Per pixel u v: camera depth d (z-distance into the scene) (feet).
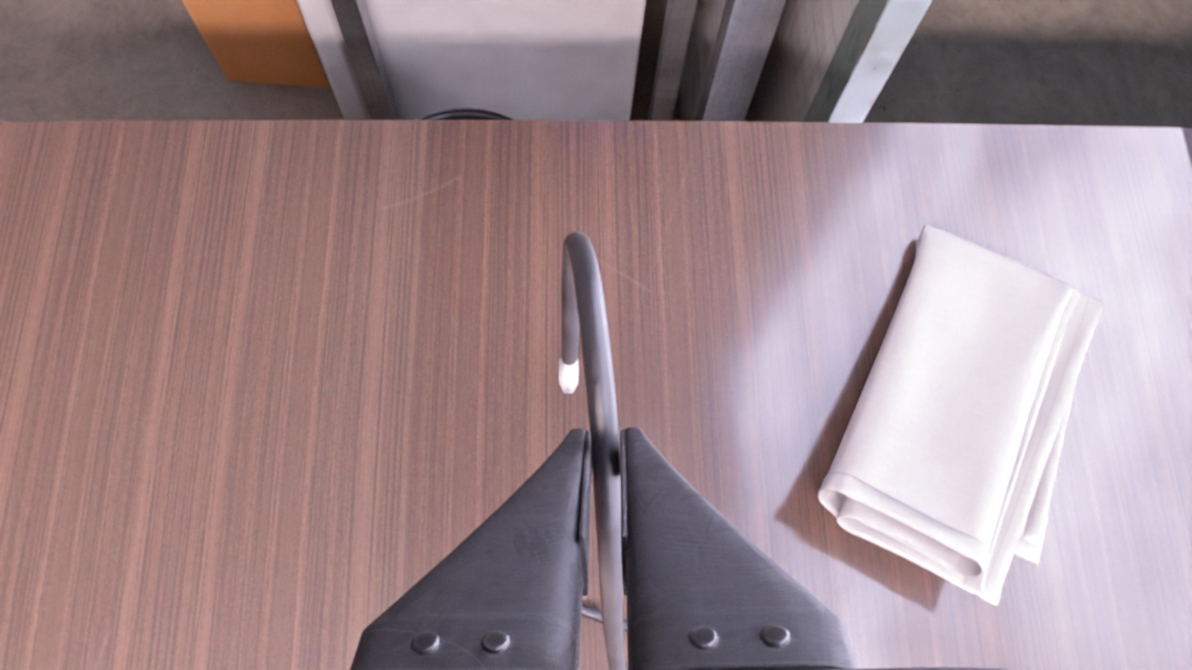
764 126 2.209
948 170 2.189
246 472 1.872
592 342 0.664
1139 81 5.665
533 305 2.025
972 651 1.810
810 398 1.978
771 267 2.081
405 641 0.483
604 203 2.119
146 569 1.798
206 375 1.939
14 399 1.902
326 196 2.095
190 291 2.002
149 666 1.736
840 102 3.394
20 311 1.970
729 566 0.529
